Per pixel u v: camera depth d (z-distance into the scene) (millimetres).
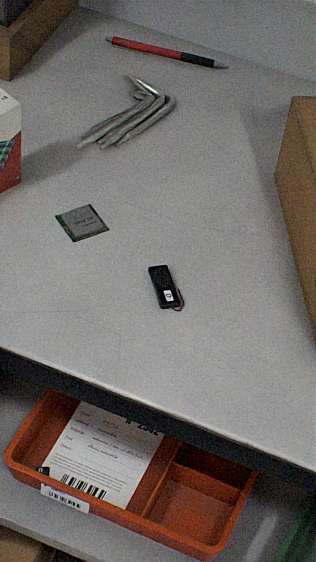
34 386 1312
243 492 1192
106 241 1022
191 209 1061
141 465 1246
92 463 1242
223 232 1044
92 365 924
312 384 933
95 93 1165
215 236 1040
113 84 1178
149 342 947
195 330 960
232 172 1102
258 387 925
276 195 1086
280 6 1173
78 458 1245
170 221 1047
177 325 962
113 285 986
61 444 1255
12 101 995
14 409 1287
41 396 1252
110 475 1234
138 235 1031
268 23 1193
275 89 1199
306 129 1000
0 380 1313
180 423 903
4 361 942
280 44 1205
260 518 1221
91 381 916
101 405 930
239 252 1029
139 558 1175
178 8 1225
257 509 1228
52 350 931
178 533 1152
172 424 908
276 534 1210
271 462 890
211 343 952
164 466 1251
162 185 1080
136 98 1166
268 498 1239
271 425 900
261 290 999
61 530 1188
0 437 1260
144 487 1230
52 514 1200
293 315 983
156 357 936
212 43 1239
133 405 912
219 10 1206
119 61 1206
